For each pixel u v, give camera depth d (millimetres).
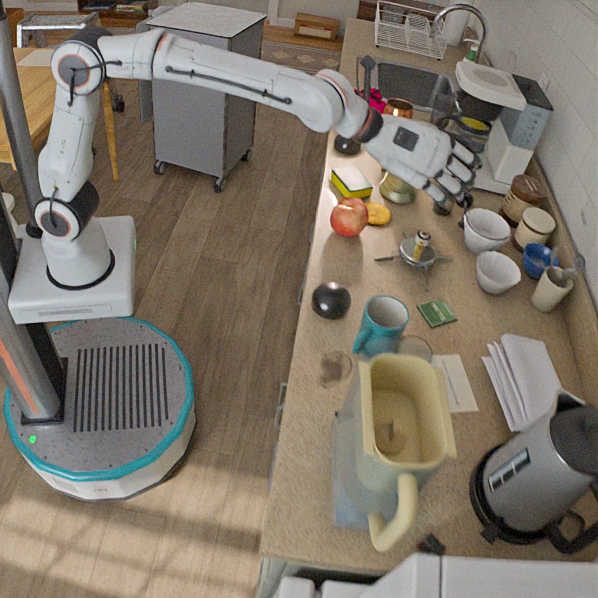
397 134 809
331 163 1364
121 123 3113
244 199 2688
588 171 1080
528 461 654
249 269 2346
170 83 2334
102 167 2771
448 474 800
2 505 1499
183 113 2437
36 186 1126
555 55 1296
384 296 919
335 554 699
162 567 1455
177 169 2815
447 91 1903
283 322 2161
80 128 847
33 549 1423
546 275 1029
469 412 885
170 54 728
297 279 2337
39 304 1087
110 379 1584
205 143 2525
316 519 732
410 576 477
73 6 4653
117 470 1390
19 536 1442
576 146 1149
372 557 699
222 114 2366
